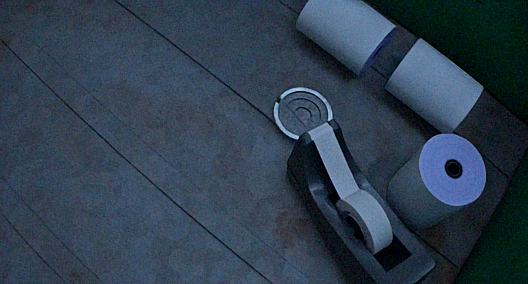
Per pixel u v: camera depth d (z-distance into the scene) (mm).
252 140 471
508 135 506
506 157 491
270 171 460
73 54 488
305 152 409
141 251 418
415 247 387
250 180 455
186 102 479
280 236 437
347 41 464
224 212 438
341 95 500
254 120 479
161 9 517
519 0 406
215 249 427
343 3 465
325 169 424
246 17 526
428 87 448
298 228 442
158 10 515
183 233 429
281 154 468
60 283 398
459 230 456
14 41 484
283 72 504
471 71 518
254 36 517
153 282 409
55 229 416
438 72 446
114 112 467
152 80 485
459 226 458
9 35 486
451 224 458
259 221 441
